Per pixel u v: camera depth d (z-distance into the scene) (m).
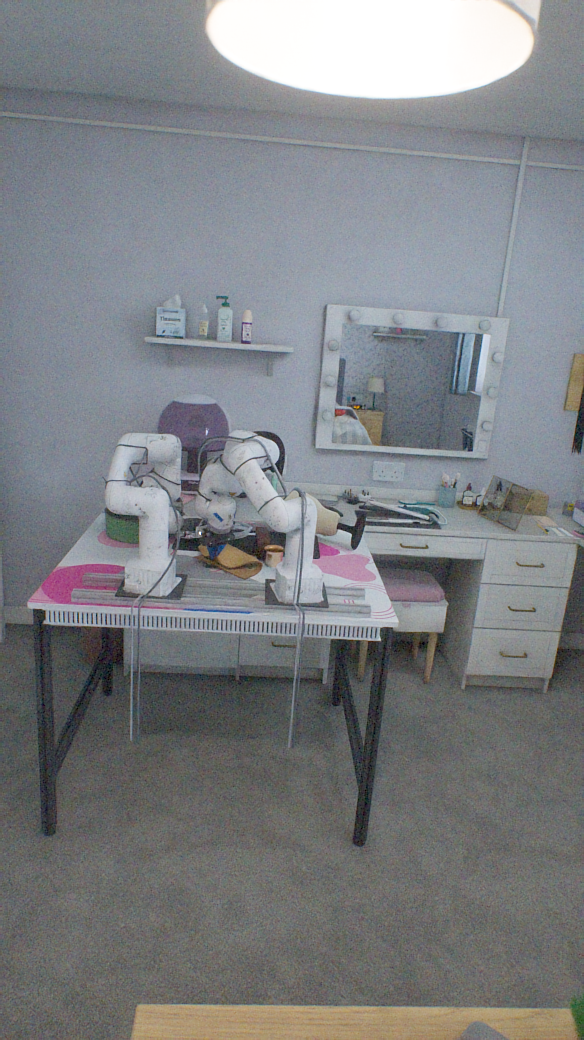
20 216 2.868
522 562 2.918
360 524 2.422
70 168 2.824
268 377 3.110
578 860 2.156
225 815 2.230
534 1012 1.186
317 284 3.002
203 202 2.884
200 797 2.302
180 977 1.685
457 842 2.191
